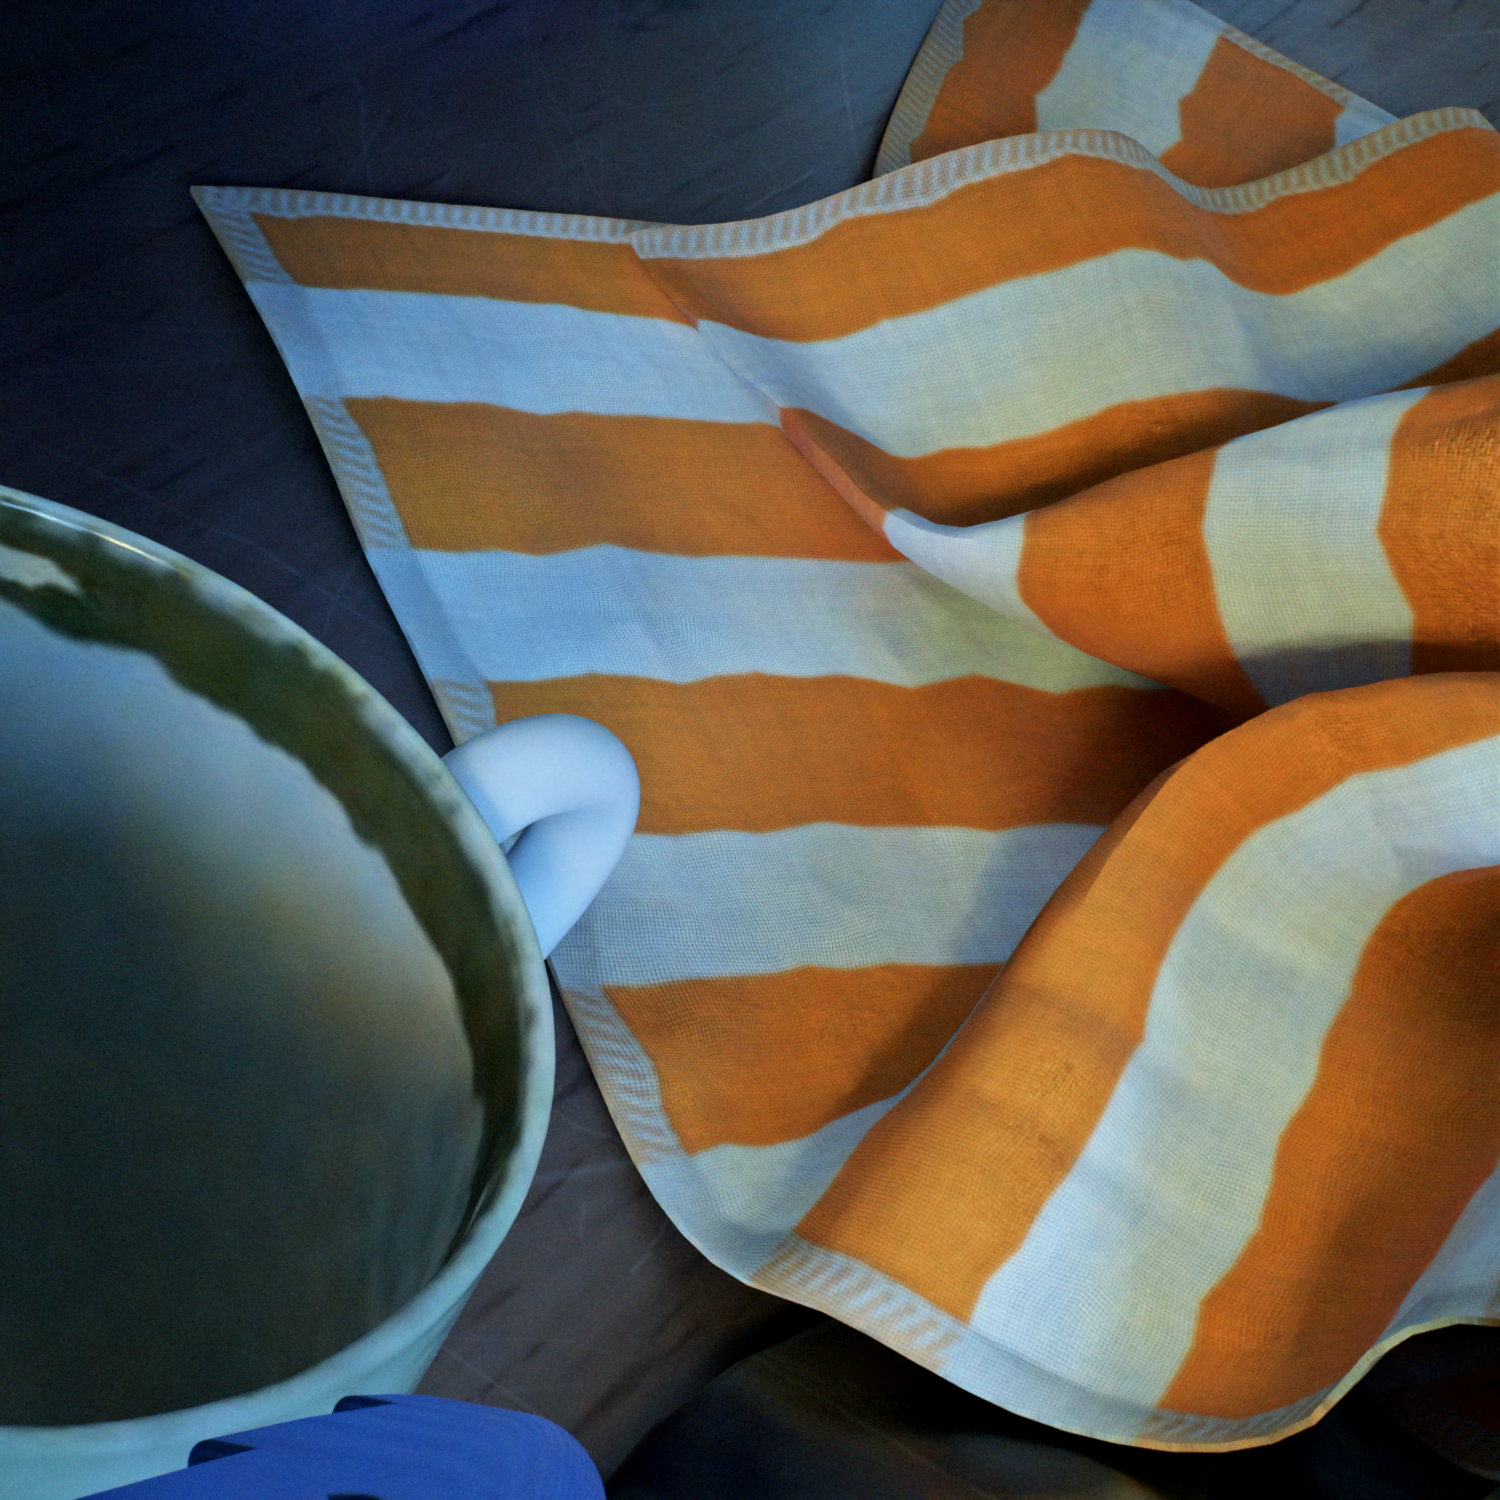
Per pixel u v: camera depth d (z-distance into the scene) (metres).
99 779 0.182
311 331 0.285
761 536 0.292
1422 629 0.269
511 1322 0.227
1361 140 0.343
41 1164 0.197
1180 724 0.298
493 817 0.177
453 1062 0.170
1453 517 0.263
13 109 0.294
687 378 0.303
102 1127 0.194
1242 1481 0.225
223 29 0.314
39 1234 0.199
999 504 0.303
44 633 0.177
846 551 0.296
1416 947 0.252
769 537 0.293
